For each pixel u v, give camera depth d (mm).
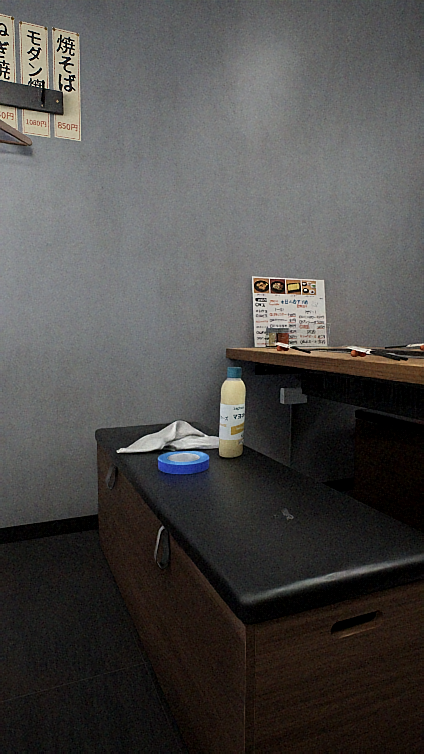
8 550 1699
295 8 1999
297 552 761
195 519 895
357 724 744
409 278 2373
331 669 713
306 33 2029
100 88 1733
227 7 1886
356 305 2264
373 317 2310
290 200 2075
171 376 1942
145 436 1504
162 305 1899
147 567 1119
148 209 1841
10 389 1712
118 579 1445
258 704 667
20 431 1738
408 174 2309
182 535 854
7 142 1592
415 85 2275
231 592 668
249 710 662
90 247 1772
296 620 679
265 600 647
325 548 776
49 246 1717
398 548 780
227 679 709
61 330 1760
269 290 2056
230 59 1911
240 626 661
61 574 1535
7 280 1675
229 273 1997
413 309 2402
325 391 1732
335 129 2129
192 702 858
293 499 996
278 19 1974
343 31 2097
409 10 2221
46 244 1712
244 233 2006
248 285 2036
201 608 799
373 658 743
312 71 2057
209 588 763
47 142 1682
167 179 1859
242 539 807
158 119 1824
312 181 2108
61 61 1673
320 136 2103
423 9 2251
